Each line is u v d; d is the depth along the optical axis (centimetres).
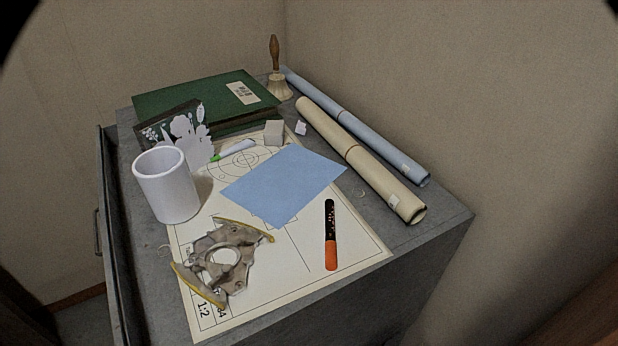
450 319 73.2
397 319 72.4
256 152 64.8
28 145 74.4
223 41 86.9
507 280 54.0
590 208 37.2
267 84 88.8
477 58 44.1
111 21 68.6
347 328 56.3
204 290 40.6
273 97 74.0
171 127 51.2
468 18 42.6
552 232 43.3
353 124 68.4
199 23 80.3
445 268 65.6
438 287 73.1
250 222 50.8
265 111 73.8
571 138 36.5
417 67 55.0
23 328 88.4
